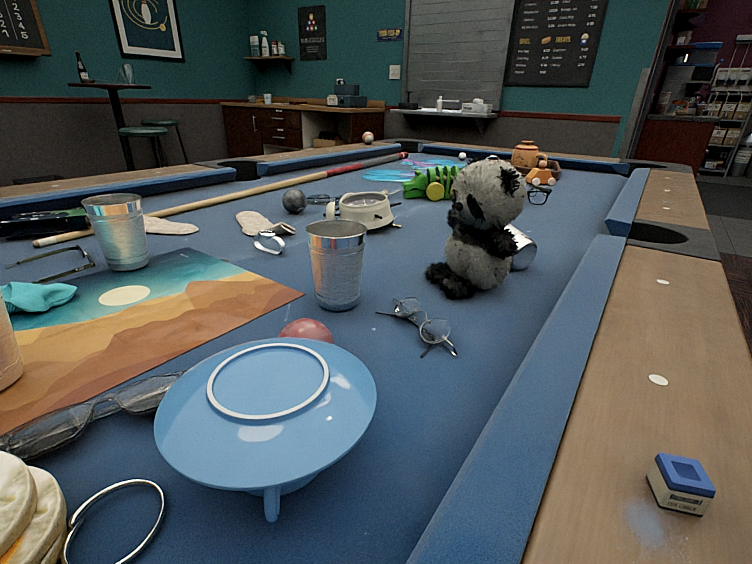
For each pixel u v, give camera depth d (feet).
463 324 1.618
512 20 10.440
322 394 0.863
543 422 0.948
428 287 1.924
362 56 13.298
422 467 0.988
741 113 19.724
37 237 2.401
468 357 1.413
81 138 11.966
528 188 4.160
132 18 12.206
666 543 0.692
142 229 1.962
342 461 0.997
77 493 0.898
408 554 0.799
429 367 1.354
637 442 0.897
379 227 2.603
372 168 5.024
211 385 0.865
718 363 1.181
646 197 3.257
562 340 1.275
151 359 1.345
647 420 0.960
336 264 1.544
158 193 3.435
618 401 1.018
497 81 11.145
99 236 1.871
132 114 12.933
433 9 11.411
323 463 0.752
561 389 1.059
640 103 9.674
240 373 0.921
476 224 1.716
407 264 2.181
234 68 15.446
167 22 13.041
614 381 1.091
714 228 12.002
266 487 0.710
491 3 10.558
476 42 11.091
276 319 1.612
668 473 0.739
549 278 2.063
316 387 0.884
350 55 13.529
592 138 10.488
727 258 9.660
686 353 1.224
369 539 0.824
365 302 1.766
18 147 10.841
